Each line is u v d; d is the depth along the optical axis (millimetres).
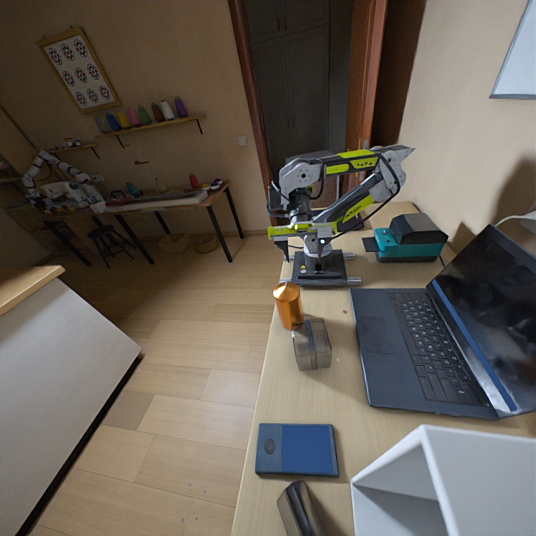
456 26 698
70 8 1551
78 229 2735
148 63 1700
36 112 2083
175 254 2636
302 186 503
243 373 1325
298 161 494
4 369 848
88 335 1157
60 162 2100
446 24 750
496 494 72
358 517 301
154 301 1997
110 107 1939
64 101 1979
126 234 3045
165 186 2429
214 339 1557
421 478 163
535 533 65
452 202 739
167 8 1480
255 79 1711
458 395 387
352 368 466
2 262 2606
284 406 428
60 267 1014
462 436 84
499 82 526
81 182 2116
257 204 2413
